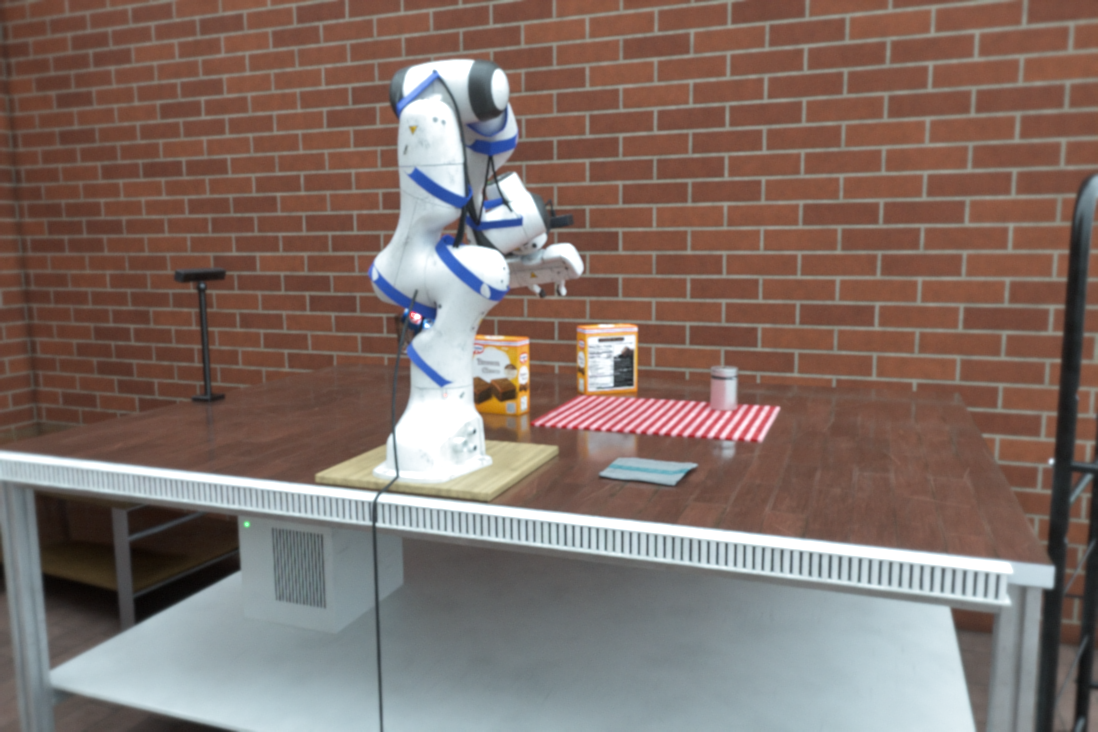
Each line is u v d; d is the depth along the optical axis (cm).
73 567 270.6
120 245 360.1
